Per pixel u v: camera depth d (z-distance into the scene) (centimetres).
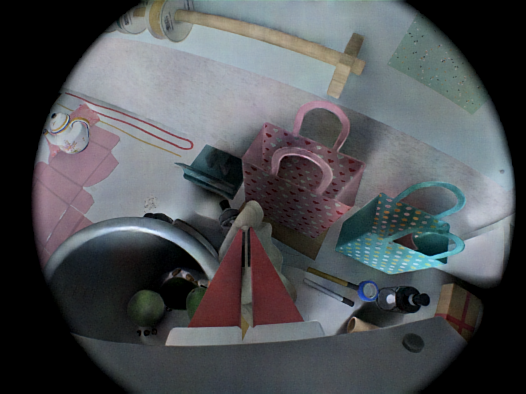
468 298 56.6
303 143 40.5
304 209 41.8
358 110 32.7
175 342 6.3
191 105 52.1
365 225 41.0
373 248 42.7
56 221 49.5
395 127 32.3
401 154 38.6
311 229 49.7
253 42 29.8
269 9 24.7
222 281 10.2
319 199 35.9
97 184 55.3
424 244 44.6
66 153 58.1
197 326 7.4
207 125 57.0
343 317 48.0
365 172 47.2
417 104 27.5
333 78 21.7
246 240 16.0
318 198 35.8
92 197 53.6
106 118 64.9
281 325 7.3
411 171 40.9
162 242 29.2
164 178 58.0
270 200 44.8
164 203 55.1
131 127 64.1
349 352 5.1
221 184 49.7
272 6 24.2
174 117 60.0
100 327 31.3
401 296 41.5
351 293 50.4
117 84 56.3
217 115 51.6
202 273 48.3
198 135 63.3
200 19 23.2
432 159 36.1
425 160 37.1
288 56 29.7
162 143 62.6
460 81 21.9
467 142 28.2
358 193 55.0
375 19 21.0
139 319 36.0
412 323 5.9
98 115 65.2
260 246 13.9
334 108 30.9
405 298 41.1
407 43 21.6
